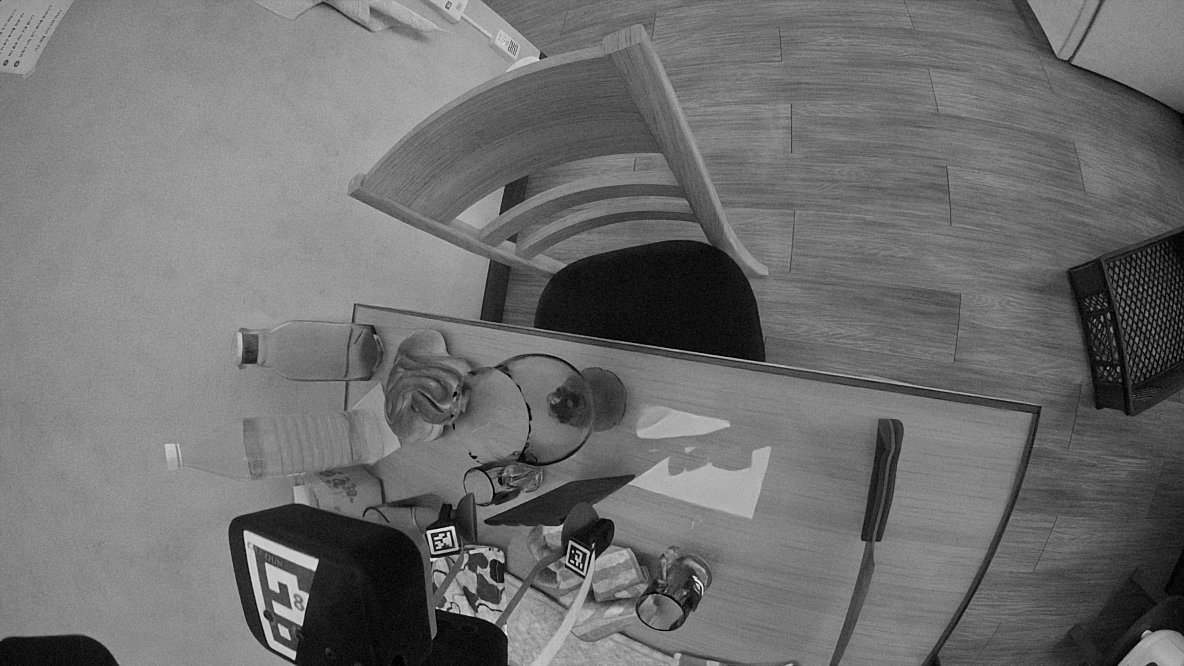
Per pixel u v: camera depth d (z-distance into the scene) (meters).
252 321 0.675
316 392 0.835
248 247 0.639
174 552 0.478
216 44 0.413
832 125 0.876
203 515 0.563
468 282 1.235
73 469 0.293
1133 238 0.396
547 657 0.124
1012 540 0.573
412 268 1.041
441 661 0.099
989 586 0.578
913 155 0.768
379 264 0.946
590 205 1.241
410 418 0.425
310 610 0.063
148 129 0.367
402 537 0.084
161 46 0.306
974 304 0.699
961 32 0.625
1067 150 0.503
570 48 1.335
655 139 0.350
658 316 0.624
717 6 1.033
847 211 0.866
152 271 0.458
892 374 0.802
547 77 0.297
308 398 0.817
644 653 0.313
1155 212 0.321
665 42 1.130
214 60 0.428
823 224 0.897
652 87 0.283
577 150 0.412
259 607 0.064
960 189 0.707
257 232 0.650
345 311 0.883
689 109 1.085
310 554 0.065
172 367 0.519
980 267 0.689
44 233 0.222
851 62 0.831
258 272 0.670
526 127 0.377
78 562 0.242
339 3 0.585
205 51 0.400
